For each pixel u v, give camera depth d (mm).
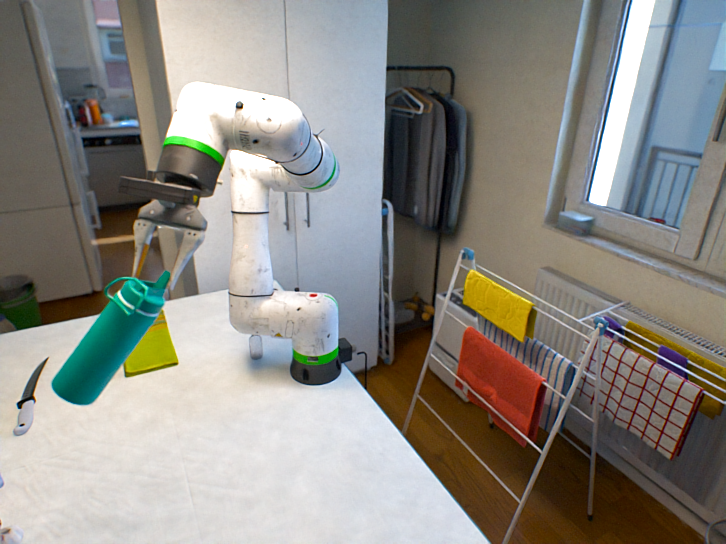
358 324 2405
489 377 1619
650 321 1701
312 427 1206
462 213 2662
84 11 4828
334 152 1986
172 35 1557
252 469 1082
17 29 2652
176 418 1228
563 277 2032
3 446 1134
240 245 1280
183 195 731
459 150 2408
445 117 2347
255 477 1062
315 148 997
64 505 990
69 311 3194
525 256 2299
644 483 1934
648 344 1627
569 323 2019
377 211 2200
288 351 1511
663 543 1727
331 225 2112
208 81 1659
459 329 2299
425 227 2790
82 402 745
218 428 1198
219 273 1948
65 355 1474
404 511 988
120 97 5199
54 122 2892
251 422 1219
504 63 2191
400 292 3255
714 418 1481
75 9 4472
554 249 2134
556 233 2108
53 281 3224
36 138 2880
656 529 1778
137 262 783
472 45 2351
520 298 1499
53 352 1488
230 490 1029
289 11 1697
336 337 1354
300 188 1250
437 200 2453
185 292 2469
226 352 1501
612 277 1902
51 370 1404
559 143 2019
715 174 1578
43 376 1378
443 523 964
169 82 1604
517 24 2085
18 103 2777
